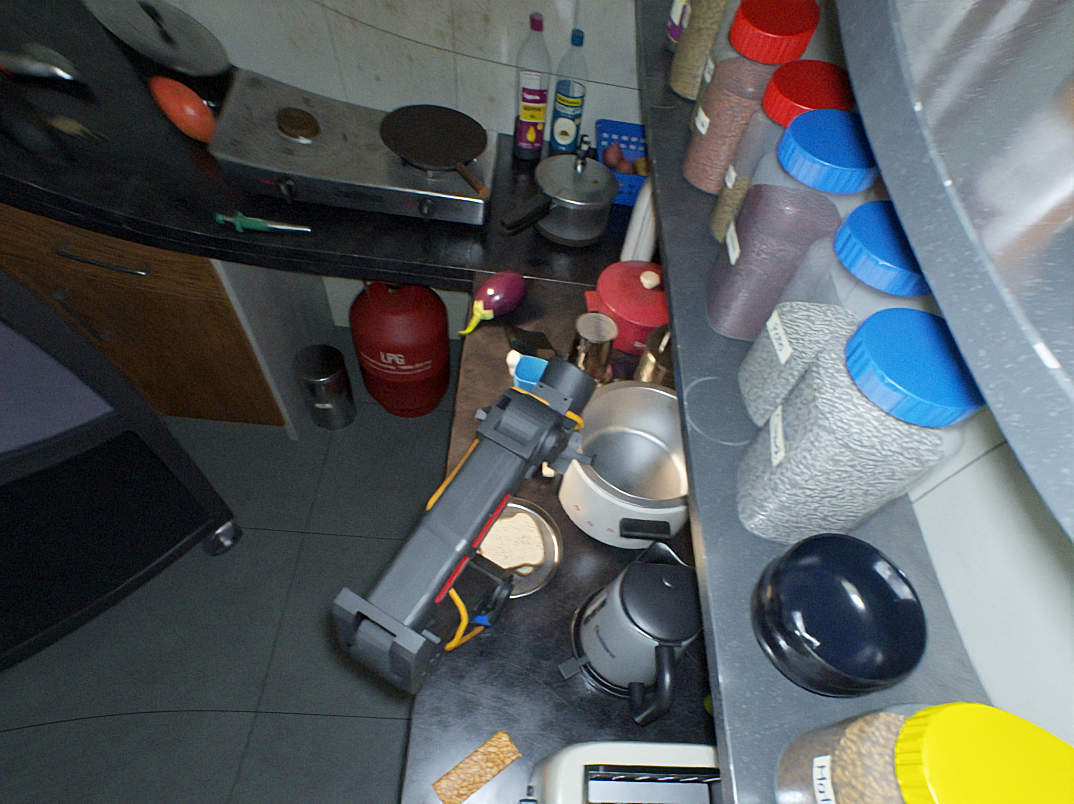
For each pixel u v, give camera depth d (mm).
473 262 1299
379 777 1479
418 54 1457
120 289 1394
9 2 1410
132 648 1557
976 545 492
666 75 966
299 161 1250
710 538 511
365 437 2004
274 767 1457
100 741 1453
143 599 1622
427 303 1742
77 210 1218
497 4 1379
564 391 604
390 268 1285
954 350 379
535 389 601
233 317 1449
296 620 1652
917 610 418
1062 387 200
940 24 321
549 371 613
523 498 1000
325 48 1469
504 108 1547
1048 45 309
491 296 1155
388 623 466
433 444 2030
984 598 482
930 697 464
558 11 1384
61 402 1159
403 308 1700
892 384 356
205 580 1672
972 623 491
